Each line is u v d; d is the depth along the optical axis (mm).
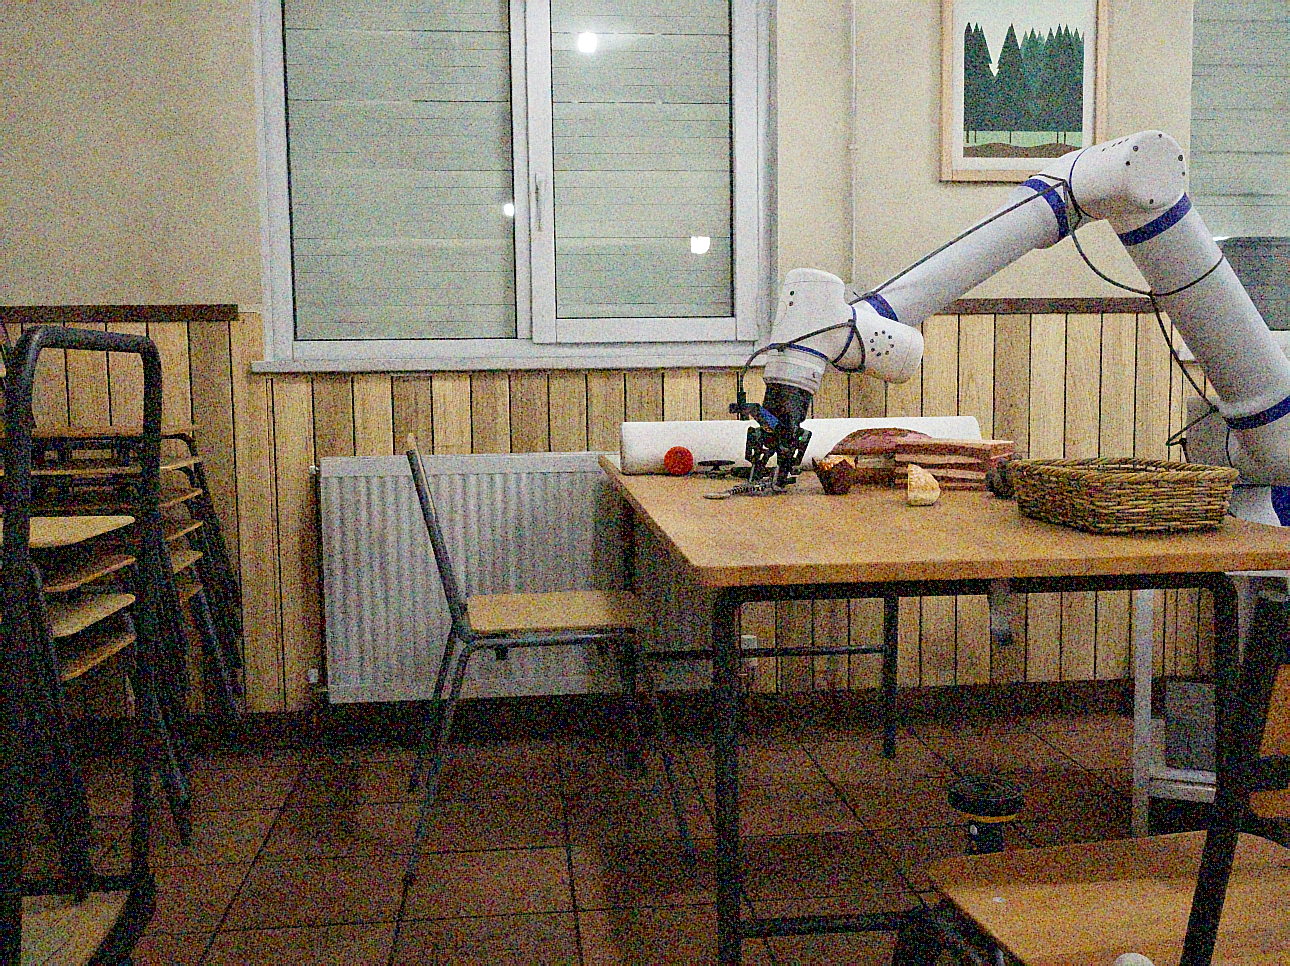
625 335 3267
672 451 2382
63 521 2302
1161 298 2251
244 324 3096
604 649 2485
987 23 3204
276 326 3196
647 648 3171
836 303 2044
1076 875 1194
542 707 3252
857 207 3226
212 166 3055
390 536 3079
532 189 3210
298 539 3155
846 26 3182
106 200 3036
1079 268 3301
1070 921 1096
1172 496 1475
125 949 1765
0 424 2864
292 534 3153
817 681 3328
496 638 2397
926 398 3290
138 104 3024
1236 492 2441
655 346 3300
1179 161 2137
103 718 3145
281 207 3171
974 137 3227
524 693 3148
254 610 3160
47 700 1818
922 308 2231
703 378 3225
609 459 2877
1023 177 3240
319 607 3178
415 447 2534
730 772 1484
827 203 3217
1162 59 3274
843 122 3203
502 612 2551
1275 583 3334
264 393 3115
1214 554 1334
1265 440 2280
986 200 3259
